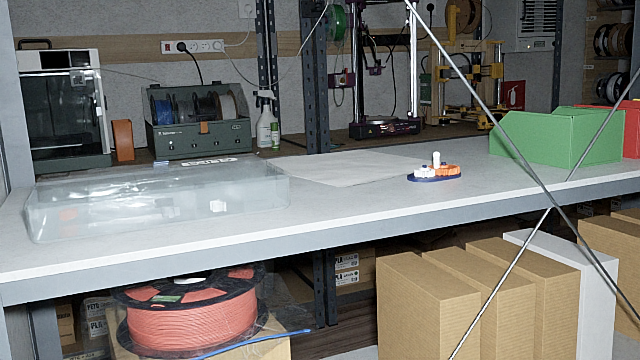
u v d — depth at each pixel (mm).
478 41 2715
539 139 811
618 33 3131
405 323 929
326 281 2261
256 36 2561
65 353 1918
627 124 824
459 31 2642
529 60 3214
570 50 3318
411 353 922
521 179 723
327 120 2129
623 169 754
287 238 564
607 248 1117
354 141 2361
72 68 1837
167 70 2457
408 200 644
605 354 981
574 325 930
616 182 732
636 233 1073
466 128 2610
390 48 2759
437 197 651
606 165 785
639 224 1158
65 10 2263
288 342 706
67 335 1972
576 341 939
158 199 645
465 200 642
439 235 2547
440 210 631
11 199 743
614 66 3411
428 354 869
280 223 575
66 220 609
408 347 929
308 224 570
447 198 644
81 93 2021
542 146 807
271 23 2597
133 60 2366
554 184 691
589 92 3371
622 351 1045
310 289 2361
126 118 2426
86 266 493
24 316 805
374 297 2360
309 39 2044
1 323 472
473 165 828
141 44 2367
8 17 774
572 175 701
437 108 2693
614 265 948
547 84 3297
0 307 470
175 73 2472
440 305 820
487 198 654
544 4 2863
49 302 862
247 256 550
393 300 961
